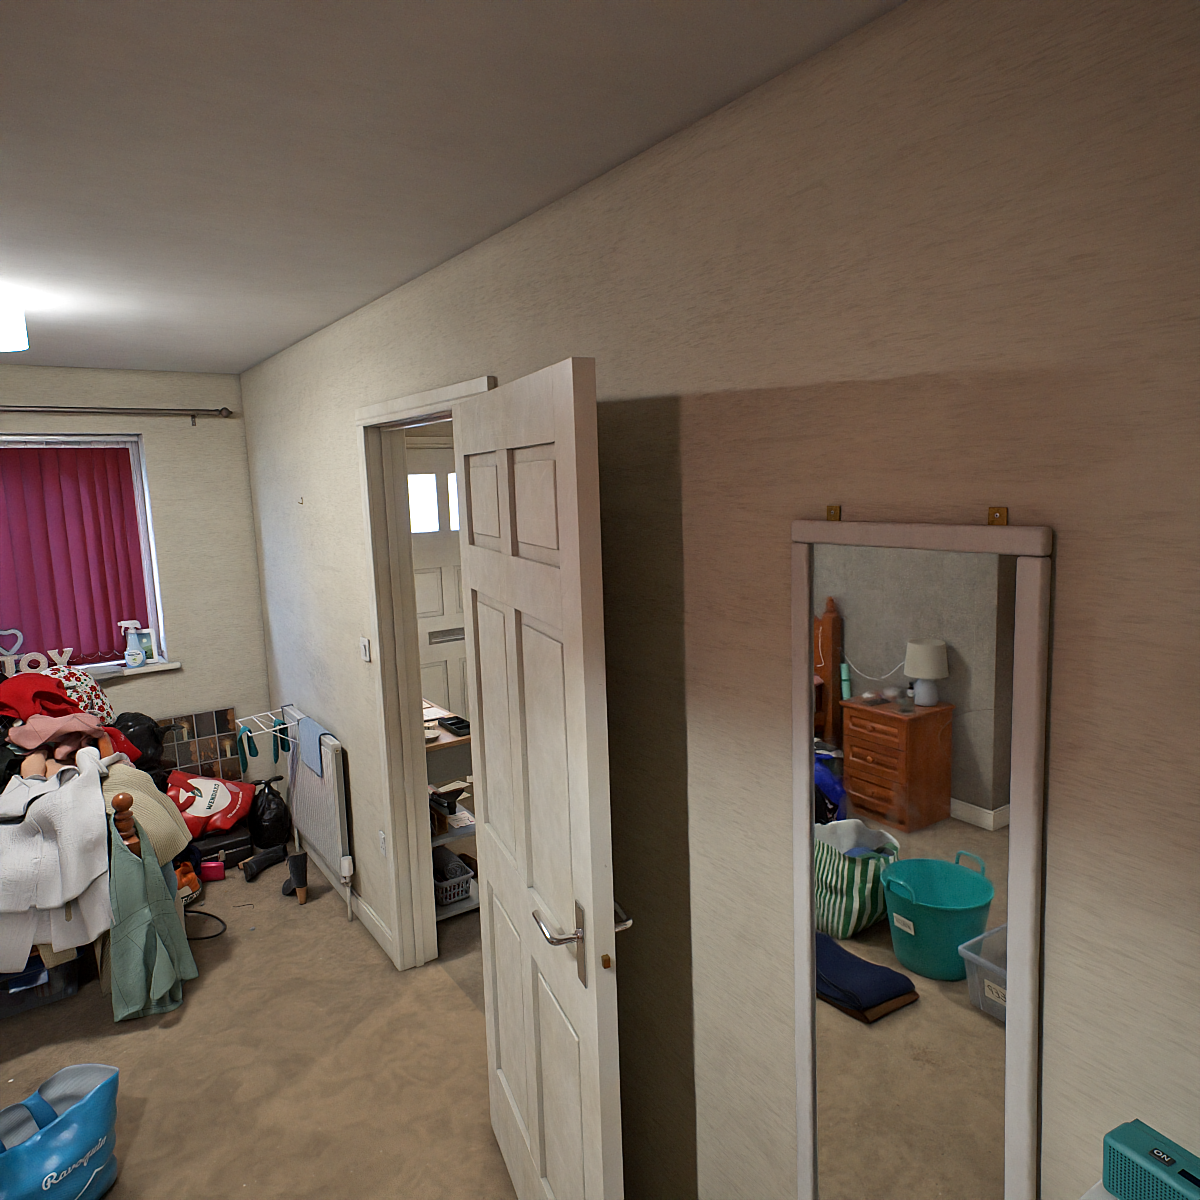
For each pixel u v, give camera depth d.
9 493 4.088
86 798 3.011
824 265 1.259
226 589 4.541
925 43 1.096
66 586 4.239
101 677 4.207
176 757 4.442
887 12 1.136
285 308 2.854
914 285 1.140
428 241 2.108
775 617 1.416
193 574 4.447
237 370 4.334
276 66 1.220
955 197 1.081
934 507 1.148
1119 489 0.957
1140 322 0.924
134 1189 2.304
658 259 1.570
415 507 5.089
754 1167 1.618
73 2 1.059
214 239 2.046
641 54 1.215
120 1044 2.891
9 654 4.081
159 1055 2.825
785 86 1.287
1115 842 1.002
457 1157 2.350
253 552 4.597
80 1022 3.021
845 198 1.217
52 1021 3.036
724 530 1.497
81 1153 2.166
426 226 1.985
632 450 1.697
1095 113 0.942
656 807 1.758
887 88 1.146
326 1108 2.551
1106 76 0.930
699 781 1.630
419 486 5.090
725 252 1.425
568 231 1.804
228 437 4.477
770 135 1.320
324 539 3.532
